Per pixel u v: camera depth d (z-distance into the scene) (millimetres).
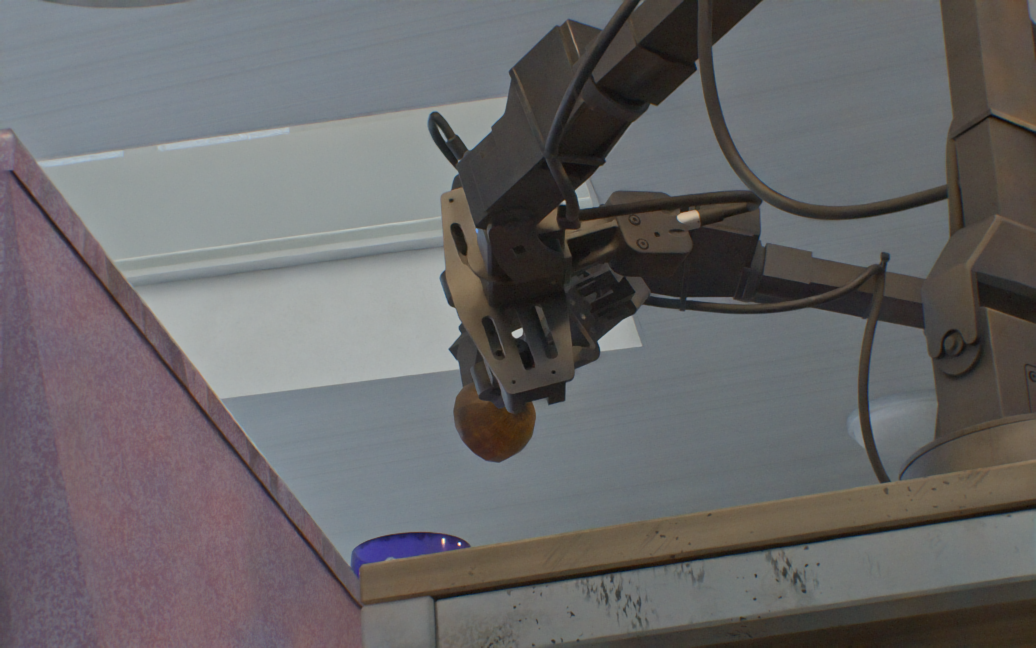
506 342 1545
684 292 1850
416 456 6130
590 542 930
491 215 1460
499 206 1454
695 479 6396
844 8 4344
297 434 5953
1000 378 1111
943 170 4922
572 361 1539
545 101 1432
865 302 1865
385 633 939
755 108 4647
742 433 6127
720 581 912
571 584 928
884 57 4506
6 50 4296
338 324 5749
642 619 915
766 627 914
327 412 5842
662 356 5668
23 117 4508
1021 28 1220
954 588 888
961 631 1026
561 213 1492
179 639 917
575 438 6088
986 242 1140
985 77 1187
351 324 5744
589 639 918
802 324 5555
